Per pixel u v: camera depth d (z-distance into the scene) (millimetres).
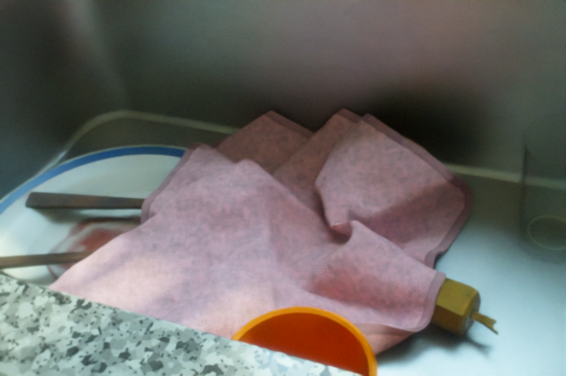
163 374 191
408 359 427
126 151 575
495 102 503
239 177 507
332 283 460
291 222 508
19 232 521
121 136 634
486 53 479
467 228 507
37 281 491
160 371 192
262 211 497
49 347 201
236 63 569
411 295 434
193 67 590
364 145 505
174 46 581
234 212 486
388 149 495
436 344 434
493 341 431
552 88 478
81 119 643
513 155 530
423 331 442
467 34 474
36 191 548
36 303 215
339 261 456
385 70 519
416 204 486
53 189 549
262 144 588
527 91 487
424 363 424
